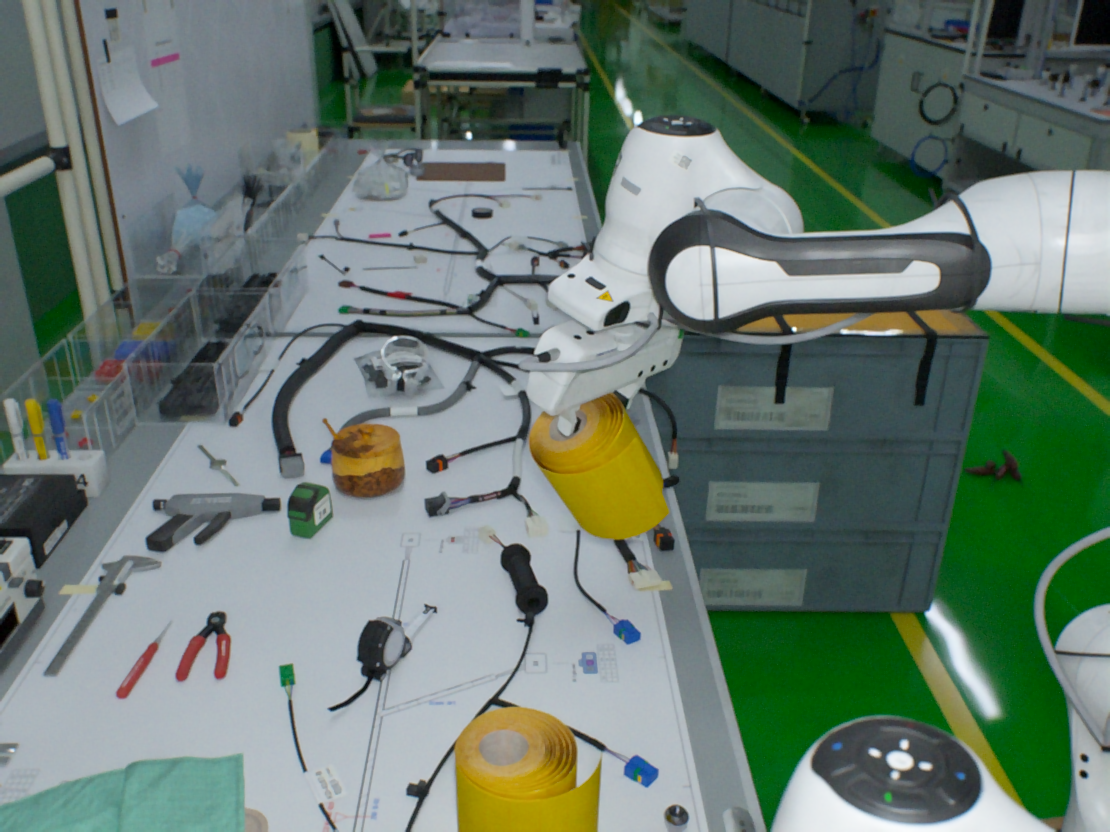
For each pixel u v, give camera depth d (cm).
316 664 116.2
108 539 139.0
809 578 274.8
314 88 907.7
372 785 100.0
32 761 102.0
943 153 729.8
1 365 360.4
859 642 268.5
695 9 1564.2
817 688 251.8
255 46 315.4
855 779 43.2
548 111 737.3
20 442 146.4
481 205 309.4
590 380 97.9
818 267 77.6
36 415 144.8
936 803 41.7
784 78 1035.9
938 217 76.8
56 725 106.6
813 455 258.2
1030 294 77.4
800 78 971.8
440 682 113.9
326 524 143.4
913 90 780.3
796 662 260.6
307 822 95.7
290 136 329.3
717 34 1389.1
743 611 279.8
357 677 114.4
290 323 215.2
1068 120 538.7
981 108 641.0
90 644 118.7
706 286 80.0
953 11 1321.1
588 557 137.1
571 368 89.0
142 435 167.3
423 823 95.9
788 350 244.1
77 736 105.2
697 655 119.1
